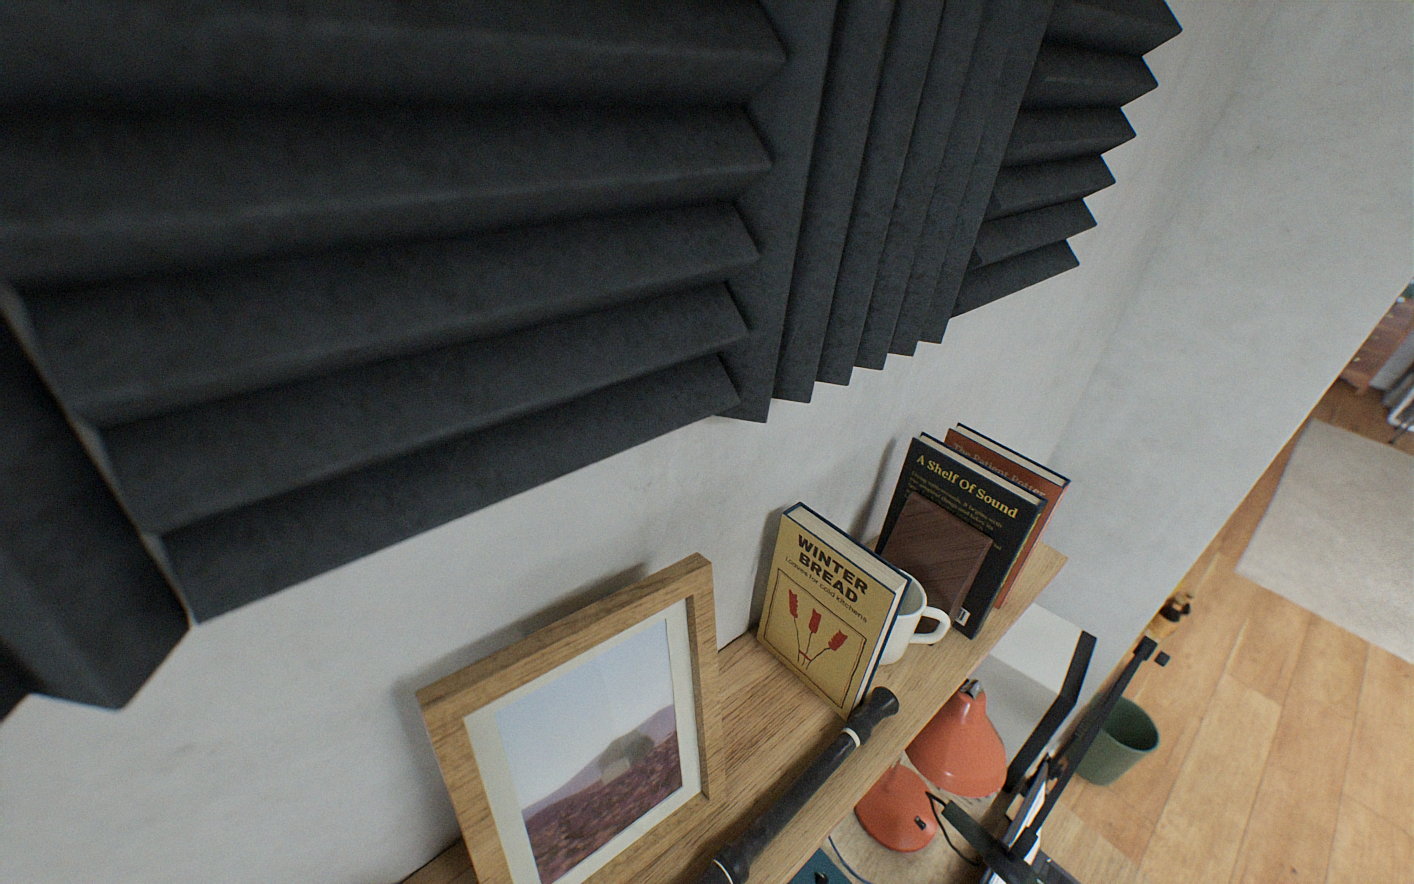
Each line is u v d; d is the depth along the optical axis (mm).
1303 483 3567
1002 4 412
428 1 198
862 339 519
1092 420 1357
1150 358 1235
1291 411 1097
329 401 248
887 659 669
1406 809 1996
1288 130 988
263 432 233
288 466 234
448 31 199
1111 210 881
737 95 314
